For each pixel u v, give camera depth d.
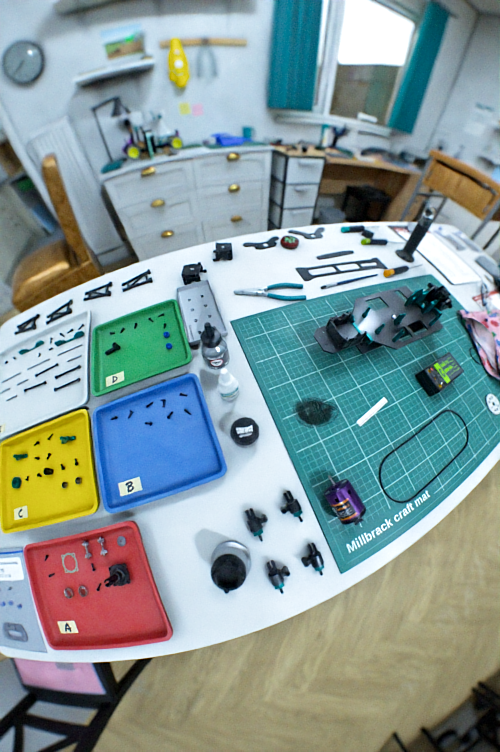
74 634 0.145
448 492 0.233
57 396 0.289
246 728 0.376
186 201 1.164
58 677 0.219
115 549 0.203
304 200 1.305
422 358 0.331
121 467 0.248
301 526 0.227
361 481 0.246
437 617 0.581
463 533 0.753
